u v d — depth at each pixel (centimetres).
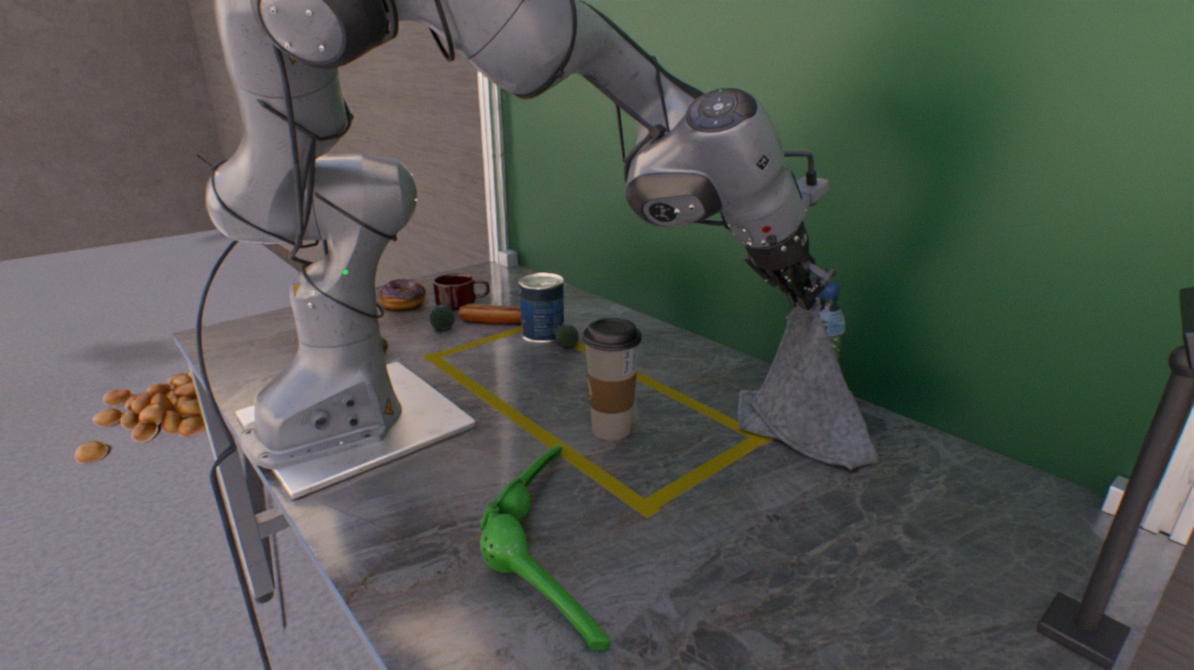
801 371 90.8
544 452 90.8
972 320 88.0
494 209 167.3
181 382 242.5
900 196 91.1
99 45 421.4
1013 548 72.7
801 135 100.2
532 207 160.9
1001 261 83.4
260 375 113.2
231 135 445.9
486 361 118.0
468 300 141.6
